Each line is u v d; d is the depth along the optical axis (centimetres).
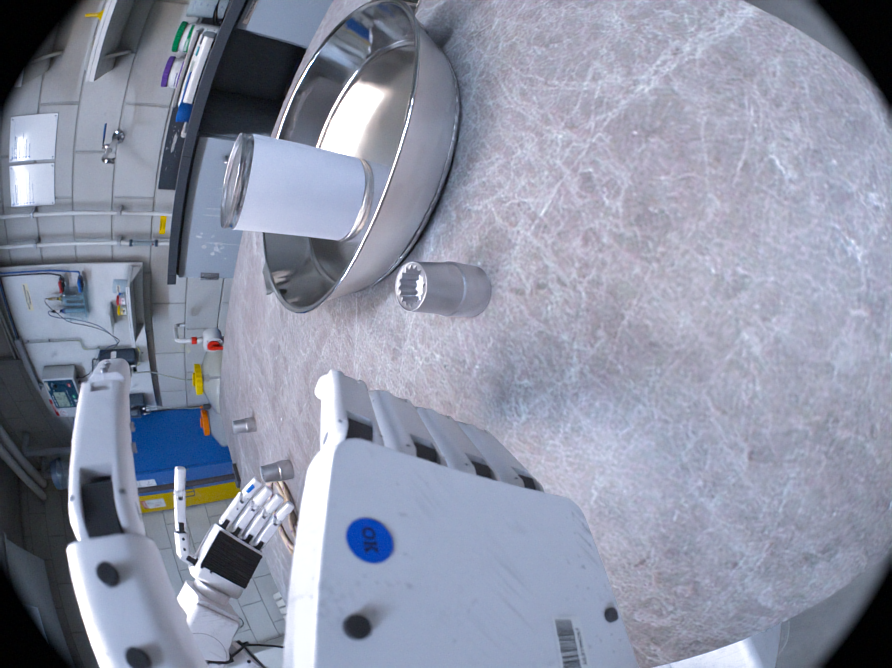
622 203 13.8
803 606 6.4
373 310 28.2
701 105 10.3
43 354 100.9
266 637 181.2
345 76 29.8
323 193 25.0
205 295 156.0
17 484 112.1
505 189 18.4
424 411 14.0
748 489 9.9
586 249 15.3
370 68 28.0
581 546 8.2
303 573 5.0
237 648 28.6
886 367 5.5
